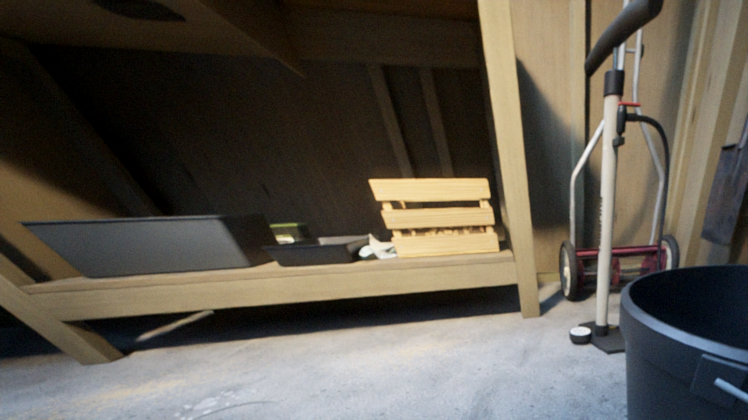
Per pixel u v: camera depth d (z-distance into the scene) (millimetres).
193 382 698
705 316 377
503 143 723
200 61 883
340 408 590
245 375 722
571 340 820
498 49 626
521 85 1083
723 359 152
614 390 620
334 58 874
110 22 664
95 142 854
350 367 744
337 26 841
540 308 1128
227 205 1088
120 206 928
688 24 1093
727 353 150
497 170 1118
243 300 792
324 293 830
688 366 171
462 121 1104
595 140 938
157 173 999
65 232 673
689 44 1123
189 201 1058
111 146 940
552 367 715
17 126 747
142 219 693
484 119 1116
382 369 730
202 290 757
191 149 984
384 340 892
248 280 768
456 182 820
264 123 988
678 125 1262
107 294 716
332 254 806
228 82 919
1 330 1071
